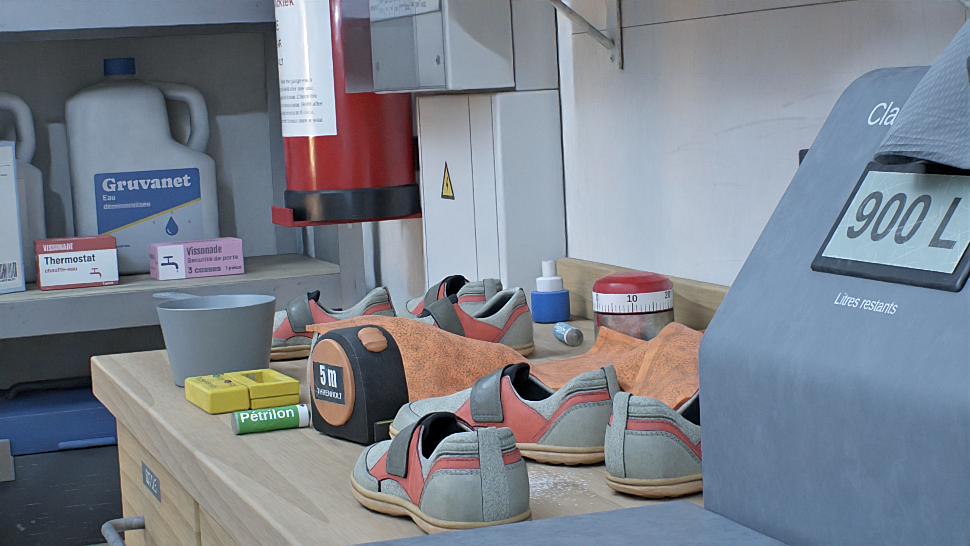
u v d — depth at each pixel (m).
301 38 1.996
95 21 2.186
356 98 1.992
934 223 0.682
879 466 0.661
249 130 2.616
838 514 0.692
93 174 2.399
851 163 0.767
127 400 1.377
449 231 1.854
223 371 1.357
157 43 2.564
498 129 1.698
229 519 1.029
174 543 1.304
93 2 2.184
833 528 0.696
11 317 2.179
